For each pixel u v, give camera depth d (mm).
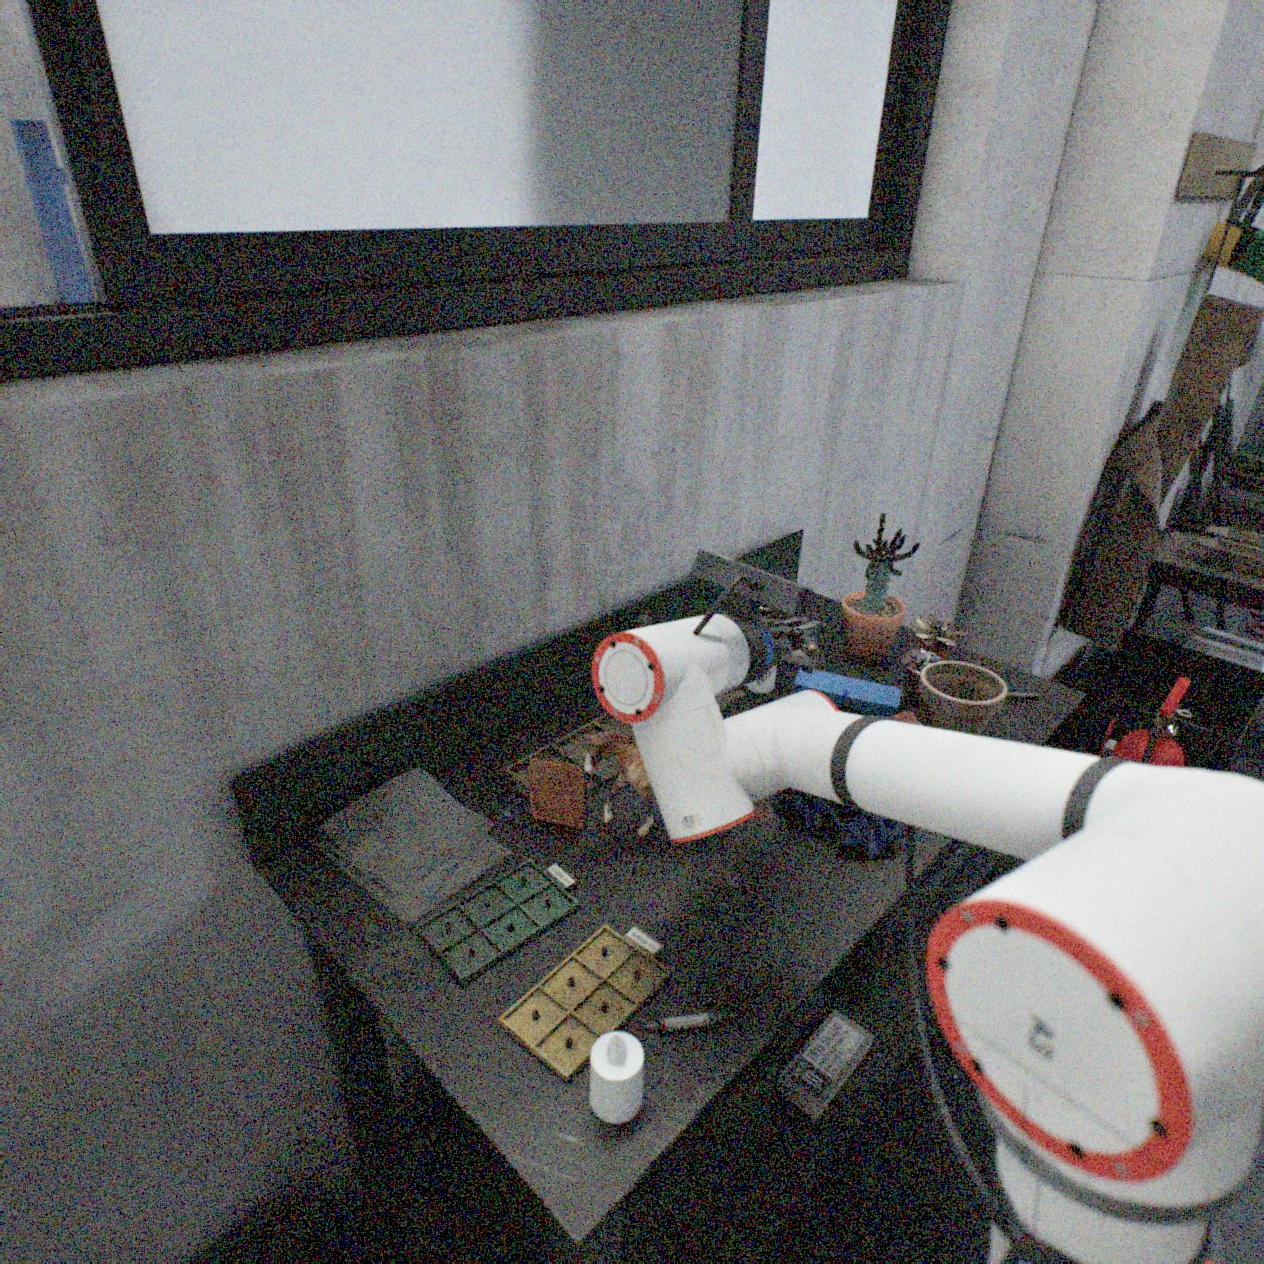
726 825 692
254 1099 1121
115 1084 957
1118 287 1917
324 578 924
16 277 2566
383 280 988
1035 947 338
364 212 954
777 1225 1193
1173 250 1939
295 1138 1205
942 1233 1358
